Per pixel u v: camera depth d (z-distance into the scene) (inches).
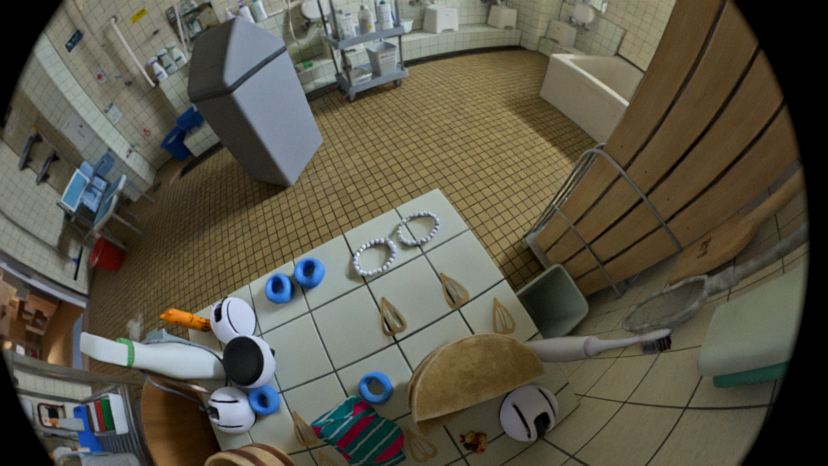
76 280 33.16
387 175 44.17
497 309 12.54
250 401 10.09
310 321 13.15
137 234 47.06
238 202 45.62
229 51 20.48
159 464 8.04
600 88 35.59
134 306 35.85
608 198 17.29
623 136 12.70
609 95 34.42
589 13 44.86
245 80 25.08
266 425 10.18
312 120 43.78
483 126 48.98
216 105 26.64
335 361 12.01
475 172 42.89
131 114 39.38
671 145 8.72
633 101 10.15
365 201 41.86
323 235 39.57
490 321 12.29
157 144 54.64
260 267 37.86
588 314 23.03
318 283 13.88
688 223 9.30
